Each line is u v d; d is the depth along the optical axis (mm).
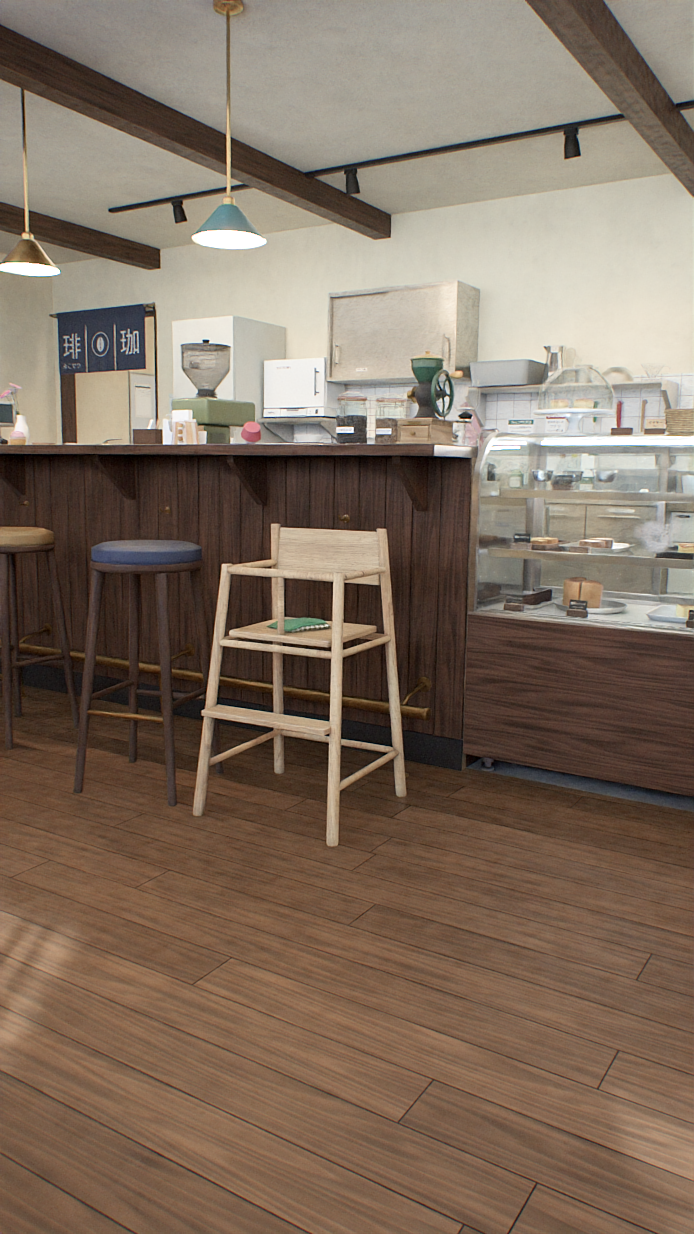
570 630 2785
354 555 2676
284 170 4597
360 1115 1409
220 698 3546
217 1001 1705
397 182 4880
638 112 3550
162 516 3584
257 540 3357
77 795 2763
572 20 2838
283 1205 1235
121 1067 1514
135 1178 1278
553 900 2129
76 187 5051
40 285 6943
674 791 2681
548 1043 1594
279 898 2118
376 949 1899
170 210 5474
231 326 5544
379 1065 1528
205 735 2598
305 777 2955
